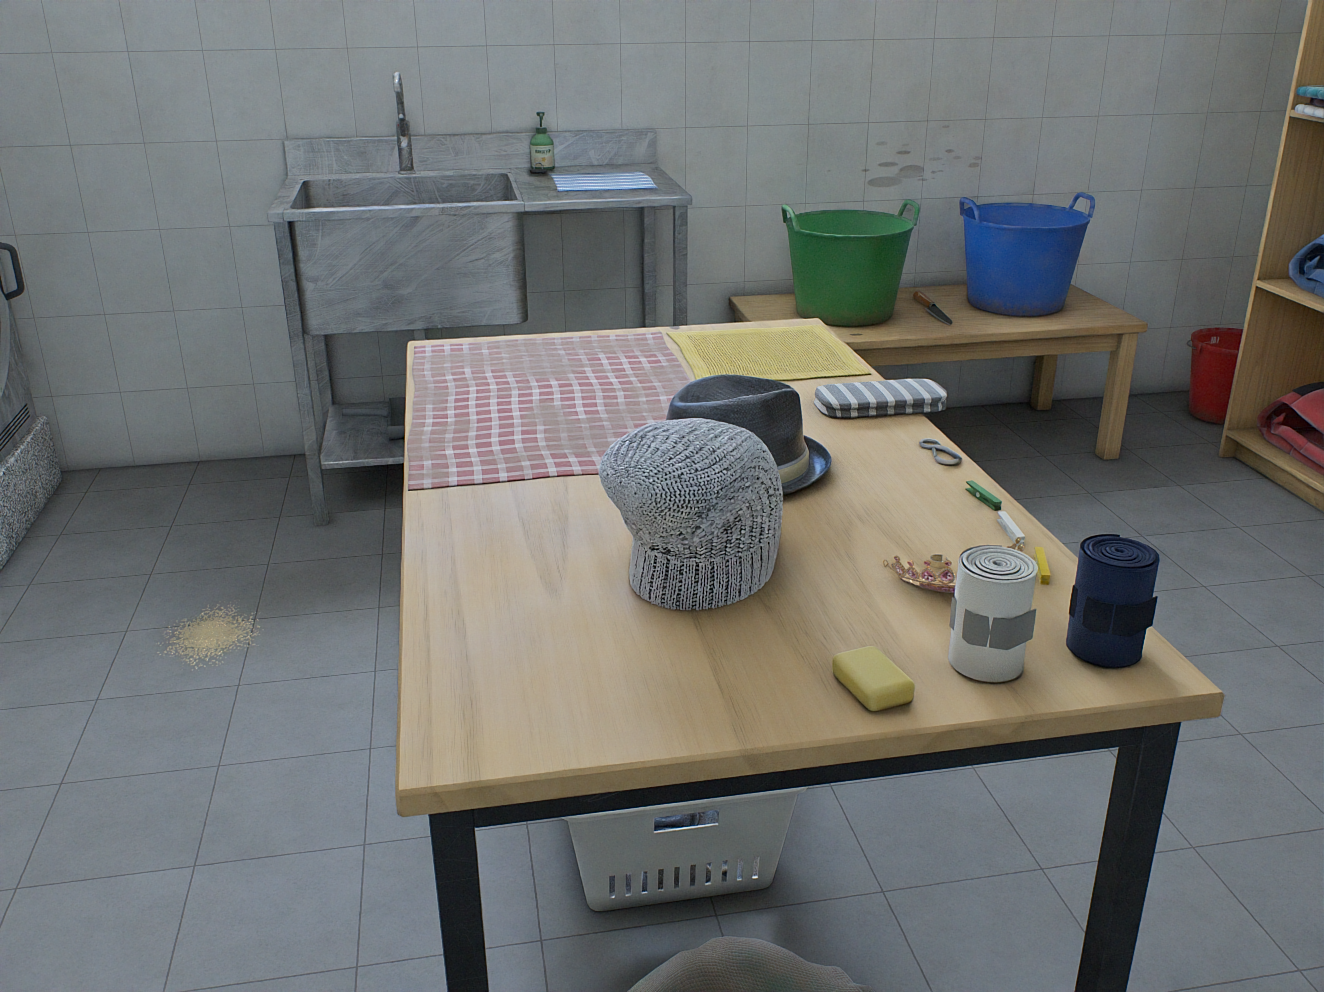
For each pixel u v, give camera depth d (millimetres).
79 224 3574
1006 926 2054
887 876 2165
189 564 3270
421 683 1203
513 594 1369
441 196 3649
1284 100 4138
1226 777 2421
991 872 2174
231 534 3437
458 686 1198
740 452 1284
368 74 3558
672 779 1098
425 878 2163
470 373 2079
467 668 1228
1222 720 2599
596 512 1567
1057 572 1414
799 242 3638
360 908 2096
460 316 3334
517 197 3291
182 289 3704
